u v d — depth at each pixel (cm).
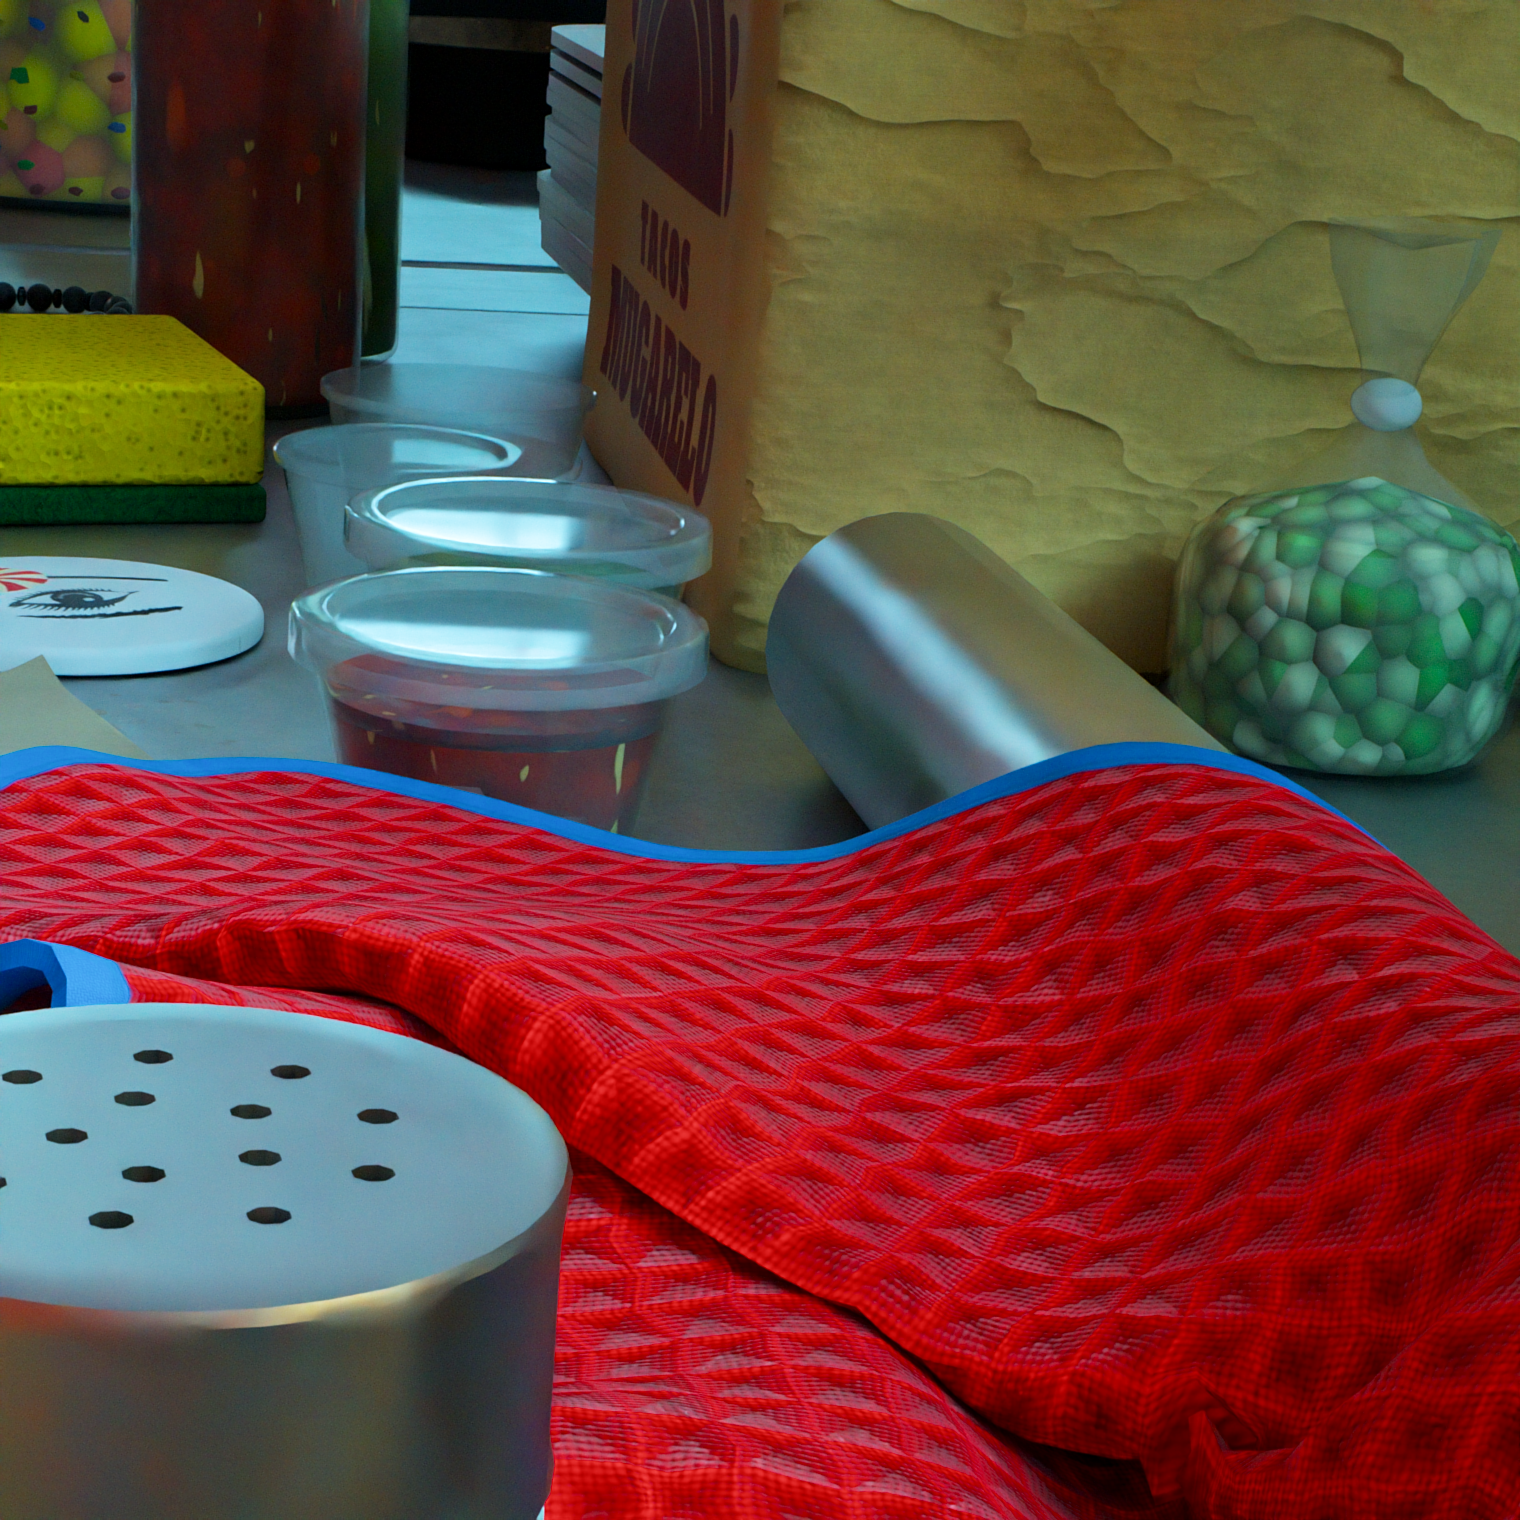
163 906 38.9
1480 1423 25.7
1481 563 54.7
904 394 58.5
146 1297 13.8
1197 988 34.4
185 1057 16.4
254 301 79.6
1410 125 57.3
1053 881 38.1
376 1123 15.9
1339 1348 28.8
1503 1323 26.1
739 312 58.2
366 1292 14.0
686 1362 29.7
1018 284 57.9
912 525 52.4
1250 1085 32.4
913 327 58.0
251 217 78.6
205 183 78.4
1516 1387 25.6
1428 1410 26.2
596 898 42.0
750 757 55.5
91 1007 17.0
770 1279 31.7
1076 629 46.9
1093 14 55.9
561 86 93.1
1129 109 56.7
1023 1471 30.3
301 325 80.2
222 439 69.2
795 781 54.3
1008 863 39.1
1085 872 37.8
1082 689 43.3
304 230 79.2
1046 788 40.2
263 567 66.5
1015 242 57.5
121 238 110.3
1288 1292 29.3
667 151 67.5
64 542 67.5
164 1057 16.5
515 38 149.7
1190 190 57.4
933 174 56.8
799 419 58.4
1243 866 35.9
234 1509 14.3
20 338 72.3
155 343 72.7
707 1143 32.2
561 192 93.1
